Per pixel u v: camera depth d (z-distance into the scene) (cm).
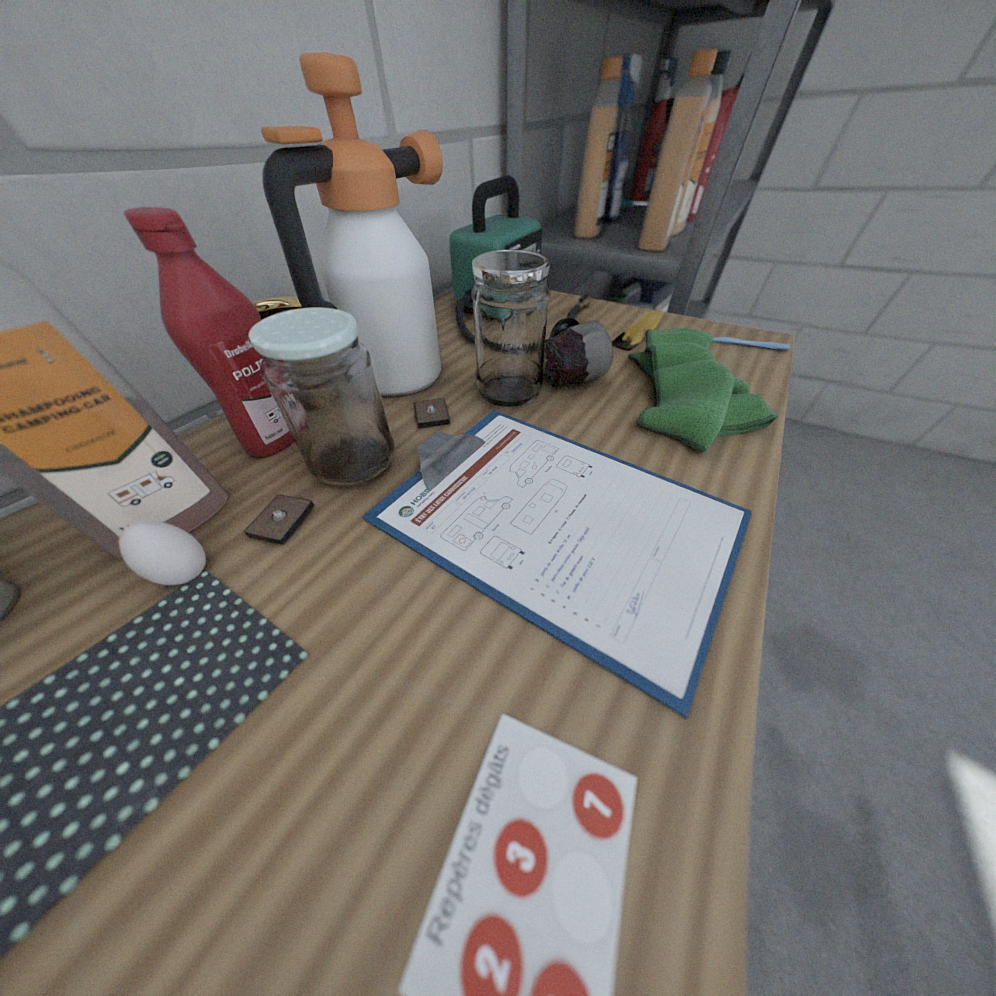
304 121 49.2
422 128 64.0
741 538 35.9
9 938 19.9
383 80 56.2
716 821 22.4
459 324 64.9
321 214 54.4
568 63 93.5
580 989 18.4
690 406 44.2
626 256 82.6
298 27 46.2
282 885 20.6
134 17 36.3
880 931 83.1
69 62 34.2
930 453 185.7
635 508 38.3
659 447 45.6
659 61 135.3
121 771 23.9
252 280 49.7
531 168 94.8
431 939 19.3
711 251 89.4
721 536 35.9
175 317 33.0
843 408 191.2
